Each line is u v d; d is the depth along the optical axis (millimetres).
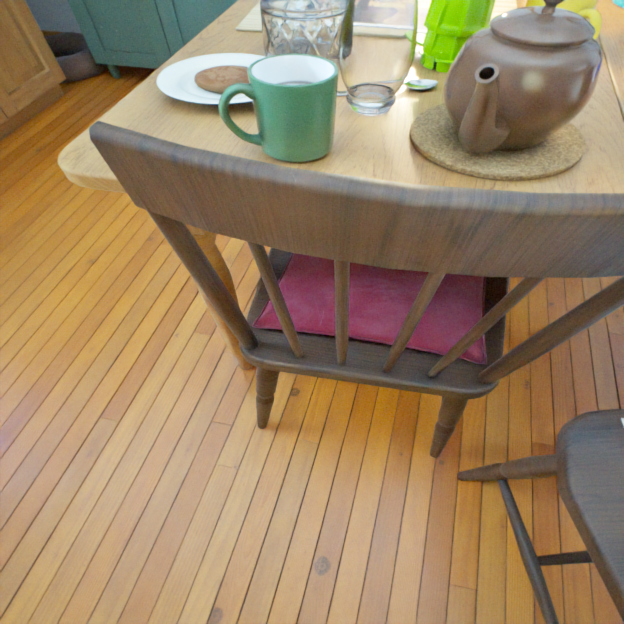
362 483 959
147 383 1112
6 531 898
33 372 1132
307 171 258
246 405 1075
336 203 259
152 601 823
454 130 508
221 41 692
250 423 1046
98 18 1900
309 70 453
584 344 1190
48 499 937
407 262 305
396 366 650
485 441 1019
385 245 289
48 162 1725
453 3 551
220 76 563
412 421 1050
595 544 507
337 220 275
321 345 673
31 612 812
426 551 877
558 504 934
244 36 705
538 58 385
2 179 1654
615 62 647
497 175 457
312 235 298
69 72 2083
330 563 863
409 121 539
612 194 245
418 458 994
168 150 272
